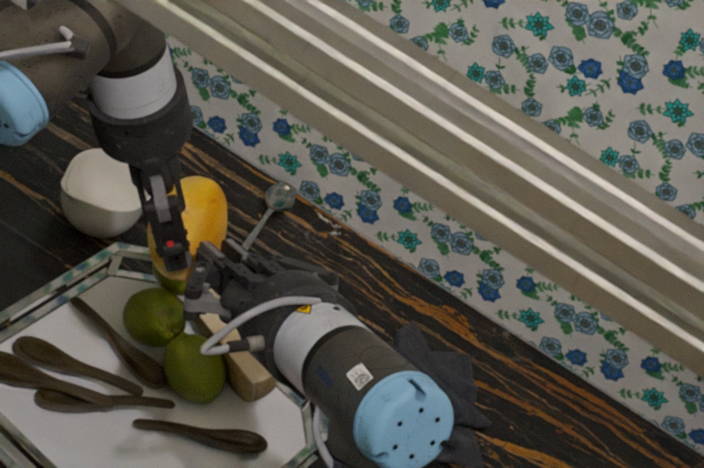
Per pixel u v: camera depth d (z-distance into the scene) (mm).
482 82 1566
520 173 434
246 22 449
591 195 438
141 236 1583
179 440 1383
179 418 1403
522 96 1553
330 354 946
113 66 1022
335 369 934
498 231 446
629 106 1507
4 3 961
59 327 1429
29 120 931
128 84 1035
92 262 1455
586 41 1494
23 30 947
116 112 1056
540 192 433
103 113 1066
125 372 1420
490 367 1642
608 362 1663
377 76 441
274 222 1684
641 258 429
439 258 1695
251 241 1633
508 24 1522
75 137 1660
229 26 461
